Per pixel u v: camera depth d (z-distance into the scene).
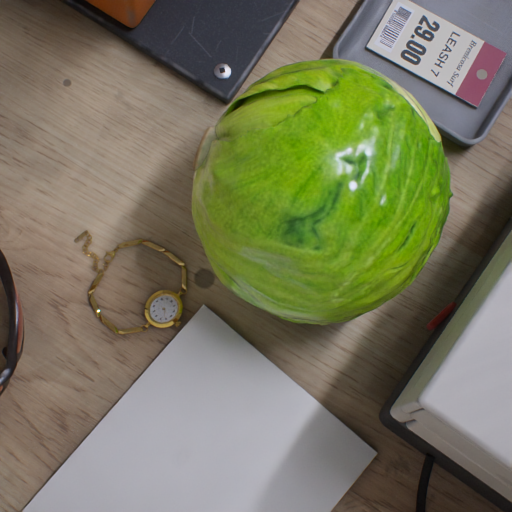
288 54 0.771
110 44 0.767
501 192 0.757
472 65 0.769
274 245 0.604
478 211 0.754
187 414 0.708
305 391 0.715
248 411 0.710
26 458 0.705
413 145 0.614
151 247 0.736
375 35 0.770
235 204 0.609
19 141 0.749
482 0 0.784
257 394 0.713
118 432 0.703
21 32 0.766
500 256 0.644
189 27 0.759
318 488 0.702
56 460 0.706
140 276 0.733
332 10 0.780
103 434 0.703
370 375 0.727
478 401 0.568
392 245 0.609
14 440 0.707
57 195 0.742
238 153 0.612
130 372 0.720
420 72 0.766
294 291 0.626
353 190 0.591
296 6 0.779
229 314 0.731
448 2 0.782
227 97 0.751
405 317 0.736
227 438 0.706
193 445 0.704
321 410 0.712
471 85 0.766
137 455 0.701
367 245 0.602
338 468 0.705
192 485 0.699
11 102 0.755
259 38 0.760
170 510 0.695
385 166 0.599
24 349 0.720
